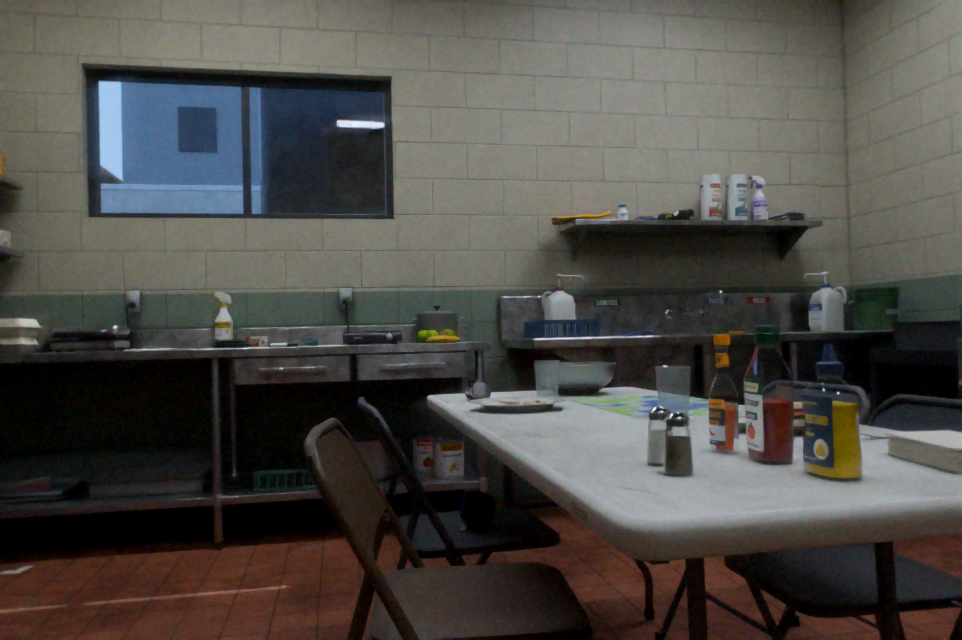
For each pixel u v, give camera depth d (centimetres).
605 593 266.5
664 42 444.0
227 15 396.4
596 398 224.4
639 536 77.9
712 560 301.7
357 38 409.3
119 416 382.9
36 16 378.6
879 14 435.8
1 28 375.4
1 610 263.9
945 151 390.8
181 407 388.7
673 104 444.4
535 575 145.3
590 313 427.6
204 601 268.1
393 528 157.3
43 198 377.8
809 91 461.9
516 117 425.8
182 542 348.1
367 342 362.6
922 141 405.9
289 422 399.0
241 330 393.0
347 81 415.8
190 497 334.4
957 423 155.3
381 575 114.1
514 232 424.4
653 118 441.8
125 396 383.6
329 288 404.2
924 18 402.8
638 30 440.9
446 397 242.7
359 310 407.0
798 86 460.5
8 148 375.1
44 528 375.3
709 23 449.8
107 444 381.6
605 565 298.6
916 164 410.5
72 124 381.0
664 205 442.2
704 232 445.0
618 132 437.5
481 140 421.7
